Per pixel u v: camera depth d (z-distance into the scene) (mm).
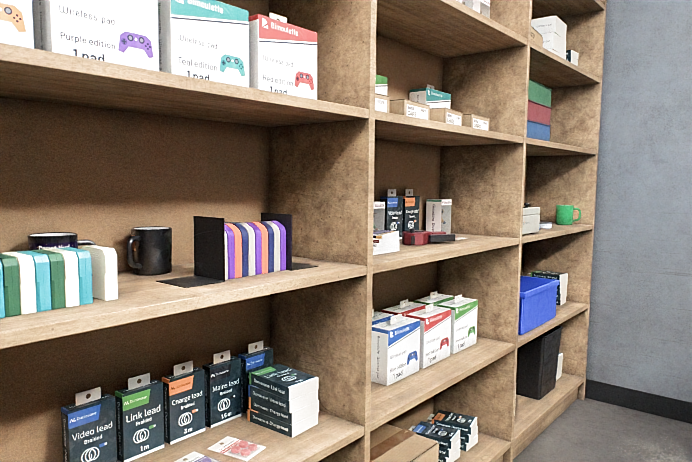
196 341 1340
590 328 2774
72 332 771
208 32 1006
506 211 2015
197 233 1116
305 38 1198
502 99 1995
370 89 1251
